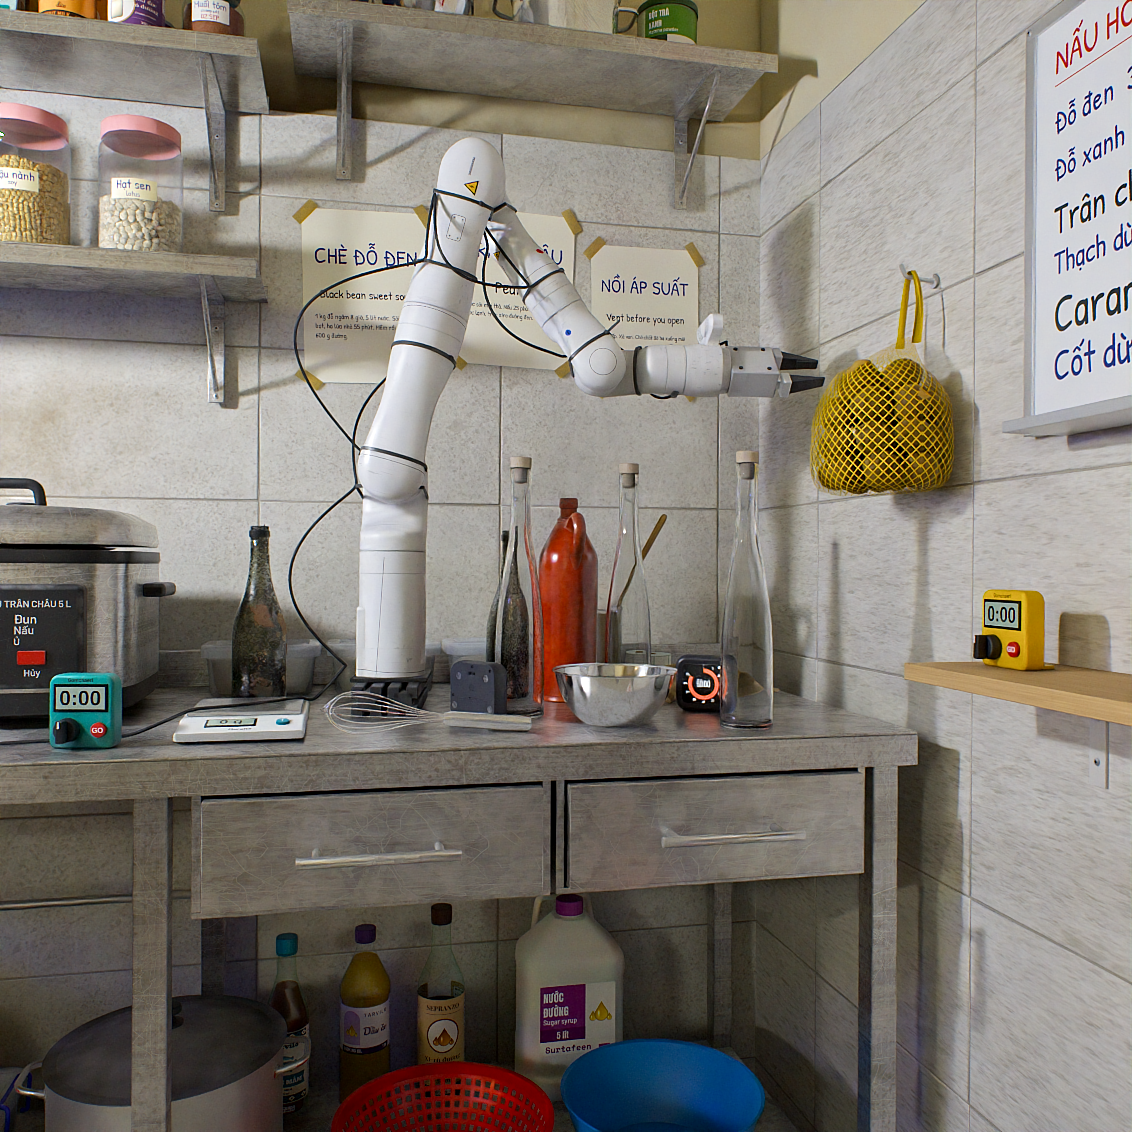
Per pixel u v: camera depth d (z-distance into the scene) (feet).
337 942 5.471
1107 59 3.223
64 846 5.165
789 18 5.620
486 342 5.633
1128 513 3.181
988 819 3.858
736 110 5.972
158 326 5.259
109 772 3.321
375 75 5.374
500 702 4.028
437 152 5.580
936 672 3.304
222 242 5.330
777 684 5.728
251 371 5.364
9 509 3.918
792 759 3.863
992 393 3.848
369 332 5.490
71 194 5.165
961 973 4.021
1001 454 3.793
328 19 4.822
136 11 4.535
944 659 4.147
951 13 4.124
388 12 4.710
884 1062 4.036
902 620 4.459
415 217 5.543
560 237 5.726
